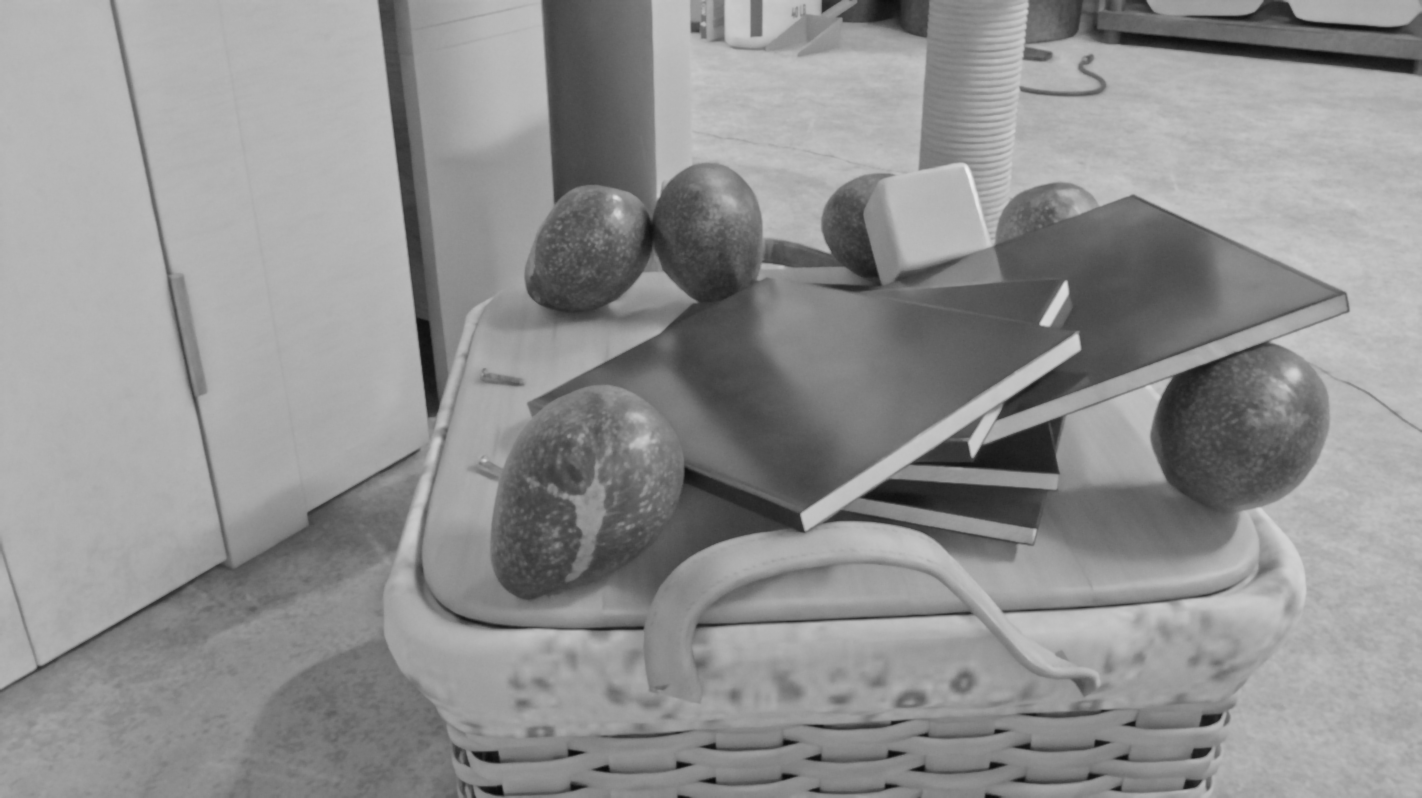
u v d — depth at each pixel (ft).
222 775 2.514
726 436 1.827
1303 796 2.446
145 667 2.823
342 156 3.162
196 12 2.710
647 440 1.667
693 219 2.502
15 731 2.631
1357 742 2.582
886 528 1.604
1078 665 1.695
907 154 6.670
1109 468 2.076
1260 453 1.727
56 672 2.807
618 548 1.682
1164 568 1.812
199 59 2.743
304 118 3.033
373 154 3.249
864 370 1.905
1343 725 2.629
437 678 1.725
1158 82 8.243
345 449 3.413
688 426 1.895
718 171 2.554
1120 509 1.960
